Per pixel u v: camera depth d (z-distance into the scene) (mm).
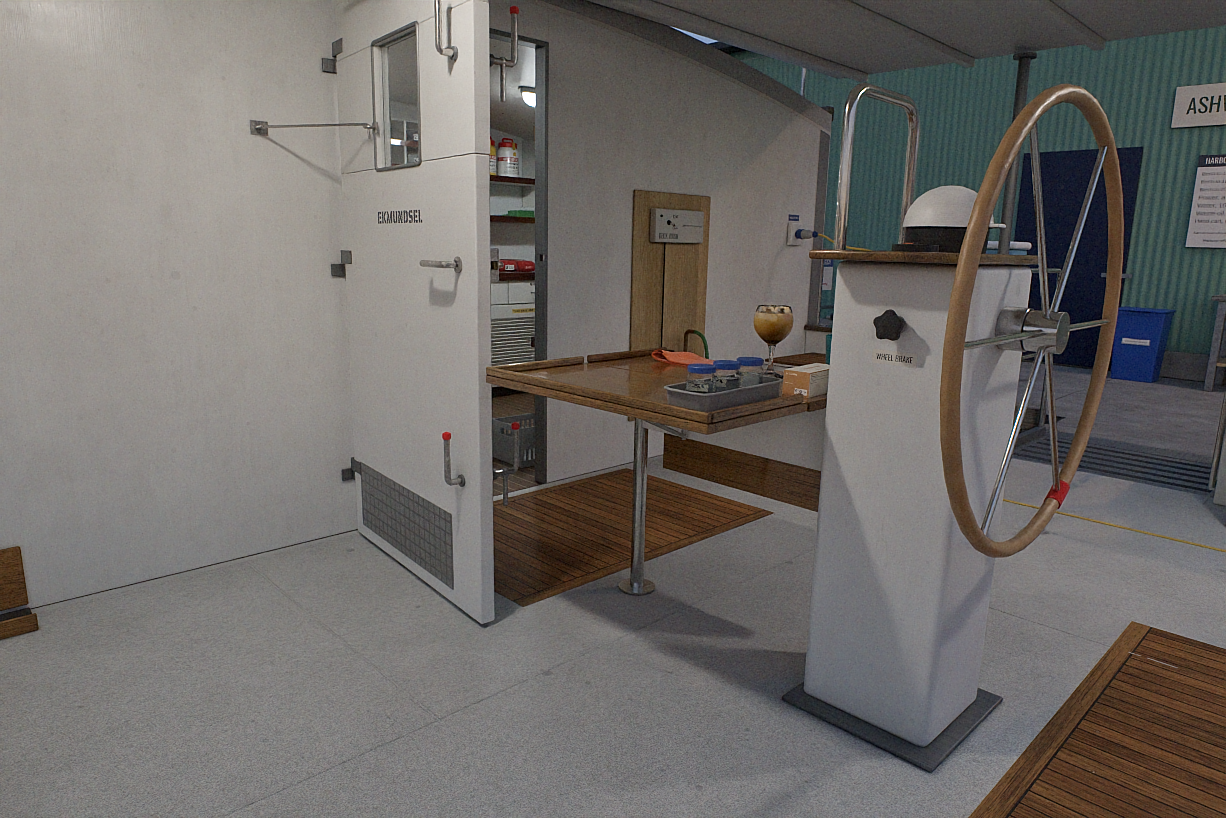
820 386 1868
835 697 1862
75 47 2141
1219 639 2252
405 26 2170
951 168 8446
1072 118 7557
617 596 2469
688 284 4066
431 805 1528
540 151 3330
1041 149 7782
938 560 1634
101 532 2385
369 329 2623
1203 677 2042
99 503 2368
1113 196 1729
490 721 1805
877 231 9143
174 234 2393
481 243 2026
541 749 1709
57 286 2205
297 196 2633
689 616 2345
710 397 1600
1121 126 7267
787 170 4533
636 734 1769
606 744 1731
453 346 2173
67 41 2126
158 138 2320
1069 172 7597
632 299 3804
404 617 2298
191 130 2377
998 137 8065
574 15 3303
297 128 2596
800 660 2105
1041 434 4781
